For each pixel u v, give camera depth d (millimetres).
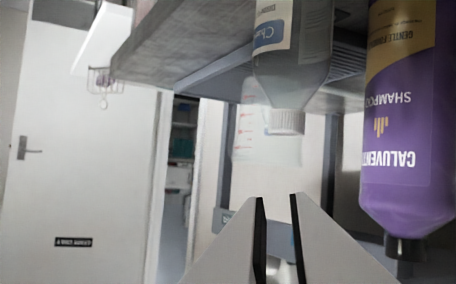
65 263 2445
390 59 341
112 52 1204
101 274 2517
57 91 2489
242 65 607
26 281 2363
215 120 1815
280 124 312
